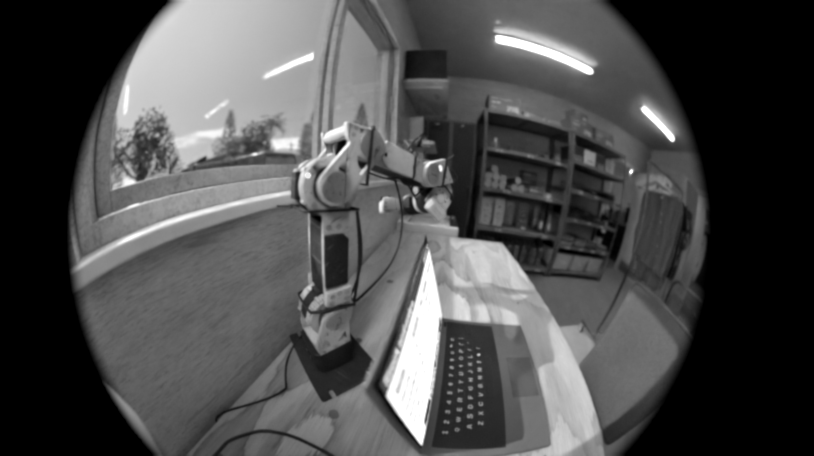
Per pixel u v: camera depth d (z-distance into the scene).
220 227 0.200
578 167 1.723
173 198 0.138
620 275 1.678
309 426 0.175
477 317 0.445
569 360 0.244
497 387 0.232
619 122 1.091
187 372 0.113
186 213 0.157
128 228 0.071
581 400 0.137
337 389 0.247
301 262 0.397
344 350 0.291
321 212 0.216
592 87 0.902
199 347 0.149
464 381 0.257
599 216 1.876
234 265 0.229
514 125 1.934
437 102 1.214
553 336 0.330
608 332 0.303
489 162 2.307
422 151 0.422
